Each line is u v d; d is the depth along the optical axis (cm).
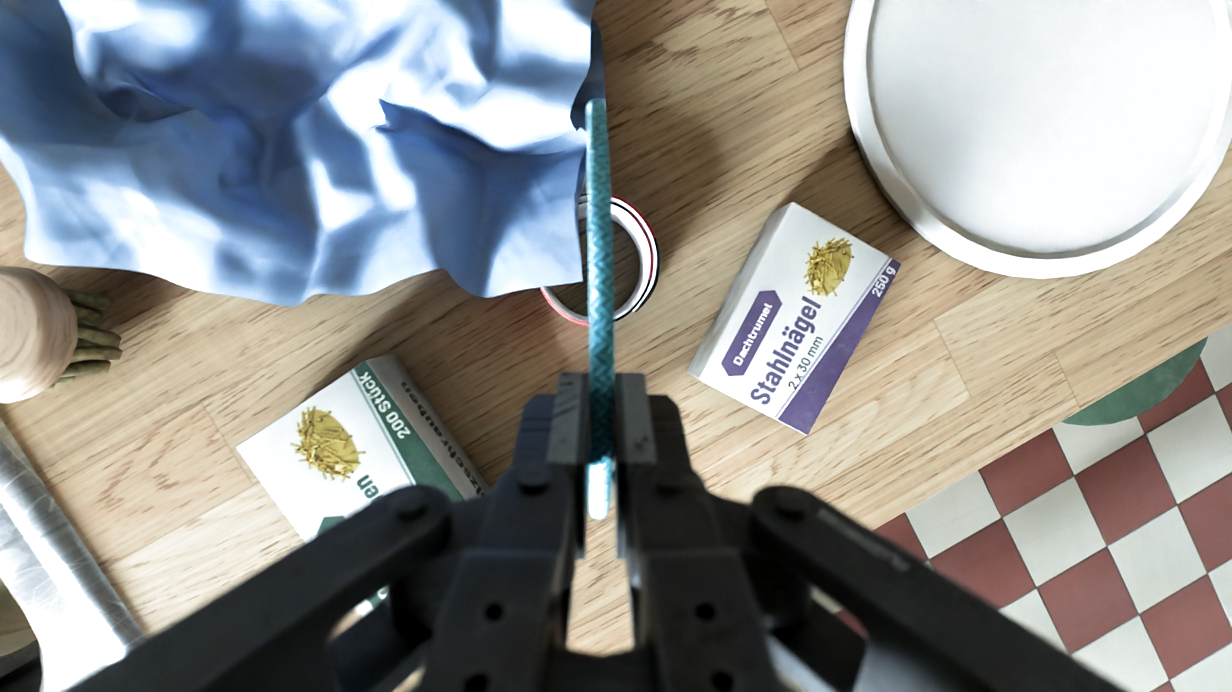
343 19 23.7
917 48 27.1
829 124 27.6
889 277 25.2
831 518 9.3
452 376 27.4
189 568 27.4
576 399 12.7
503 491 9.8
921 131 27.4
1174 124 28.1
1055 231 28.1
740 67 27.1
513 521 9.2
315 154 24.7
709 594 7.3
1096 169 28.0
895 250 28.2
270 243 24.6
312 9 23.2
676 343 27.9
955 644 7.3
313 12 23.4
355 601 8.2
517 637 6.8
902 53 27.1
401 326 27.1
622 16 26.7
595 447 13.8
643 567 8.2
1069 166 27.9
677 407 13.2
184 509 27.2
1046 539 127.6
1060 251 28.2
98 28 20.8
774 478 28.7
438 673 6.3
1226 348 126.8
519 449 11.7
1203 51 27.9
